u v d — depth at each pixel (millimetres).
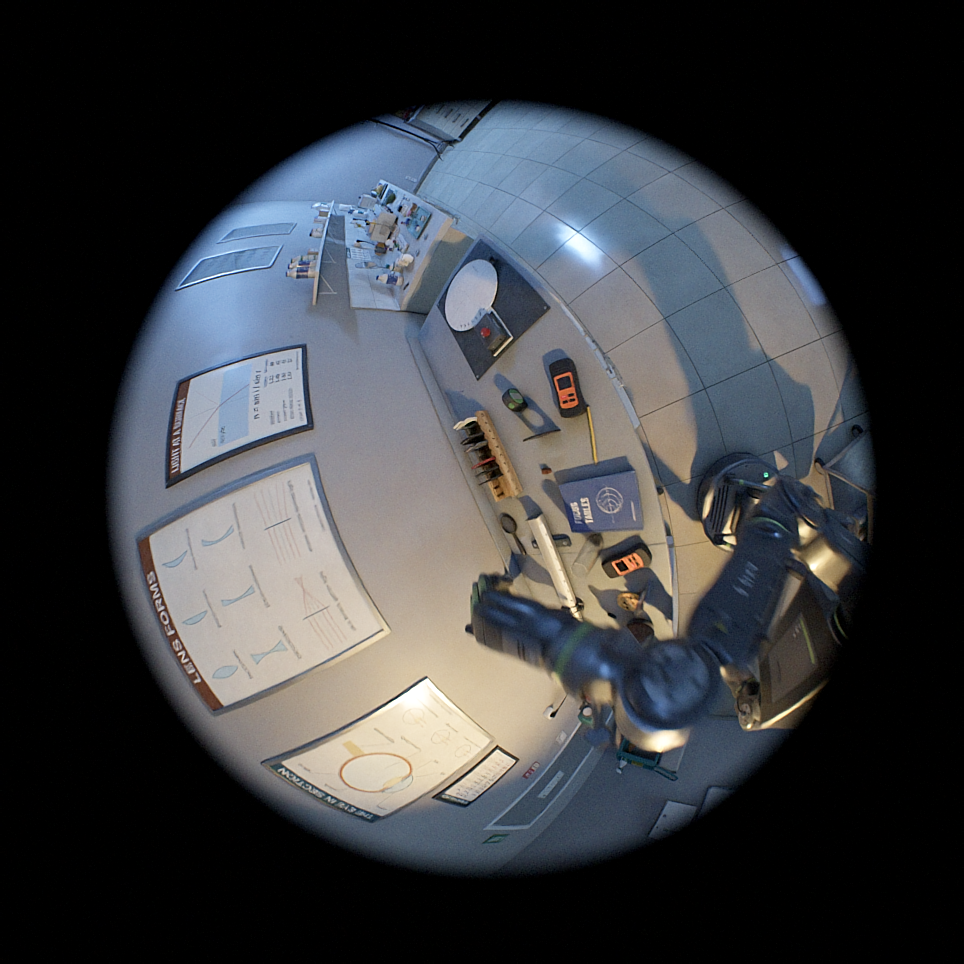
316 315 510
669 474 901
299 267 316
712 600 73
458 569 711
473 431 737
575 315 932
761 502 106
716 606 68
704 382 583
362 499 565
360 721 290
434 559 666
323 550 444
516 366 538
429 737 382
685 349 588
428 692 472
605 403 406
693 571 870
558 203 466
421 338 813
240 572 251
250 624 222
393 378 731
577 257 694
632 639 89
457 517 769
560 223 582
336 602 422
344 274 612
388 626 491
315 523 447
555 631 125
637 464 398
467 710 518
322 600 398
